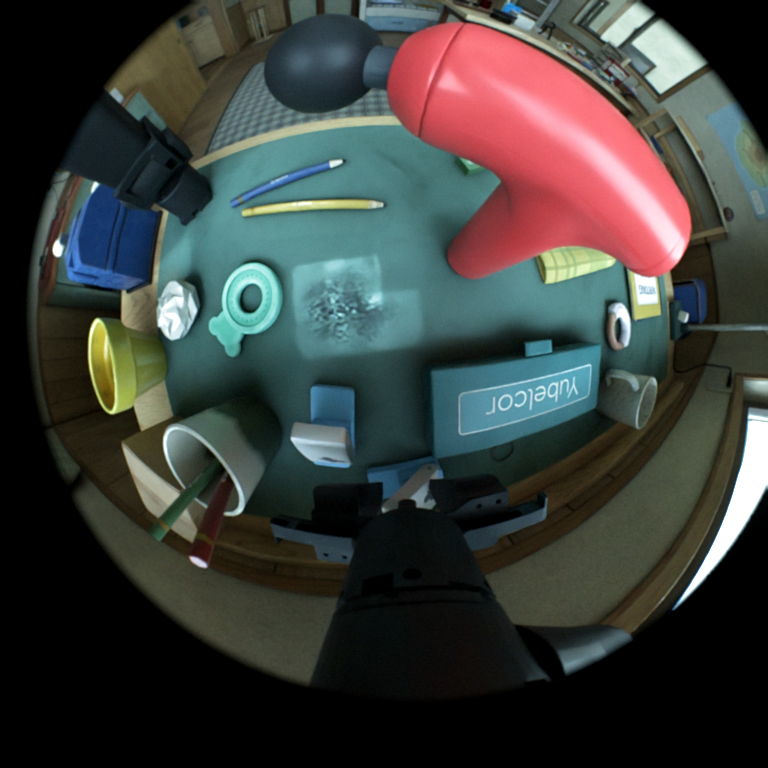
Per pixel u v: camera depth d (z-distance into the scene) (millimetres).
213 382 171
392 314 207
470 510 92
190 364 165
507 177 70
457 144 59
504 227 112
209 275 173
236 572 80
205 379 168
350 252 202
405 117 55
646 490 135
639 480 162
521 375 192
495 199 109
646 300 278
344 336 199
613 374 212
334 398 186
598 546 102
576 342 247
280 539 73
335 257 200
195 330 168
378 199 208
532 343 196
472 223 145
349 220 203
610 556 77
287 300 190
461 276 220
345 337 199
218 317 167
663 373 318
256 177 184
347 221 202
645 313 277
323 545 73
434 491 149
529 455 231
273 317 179
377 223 207
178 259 163
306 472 185
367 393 201
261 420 156
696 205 478
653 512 91
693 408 208
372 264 206
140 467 57
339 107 60
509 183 75
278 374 186
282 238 190
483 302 224
